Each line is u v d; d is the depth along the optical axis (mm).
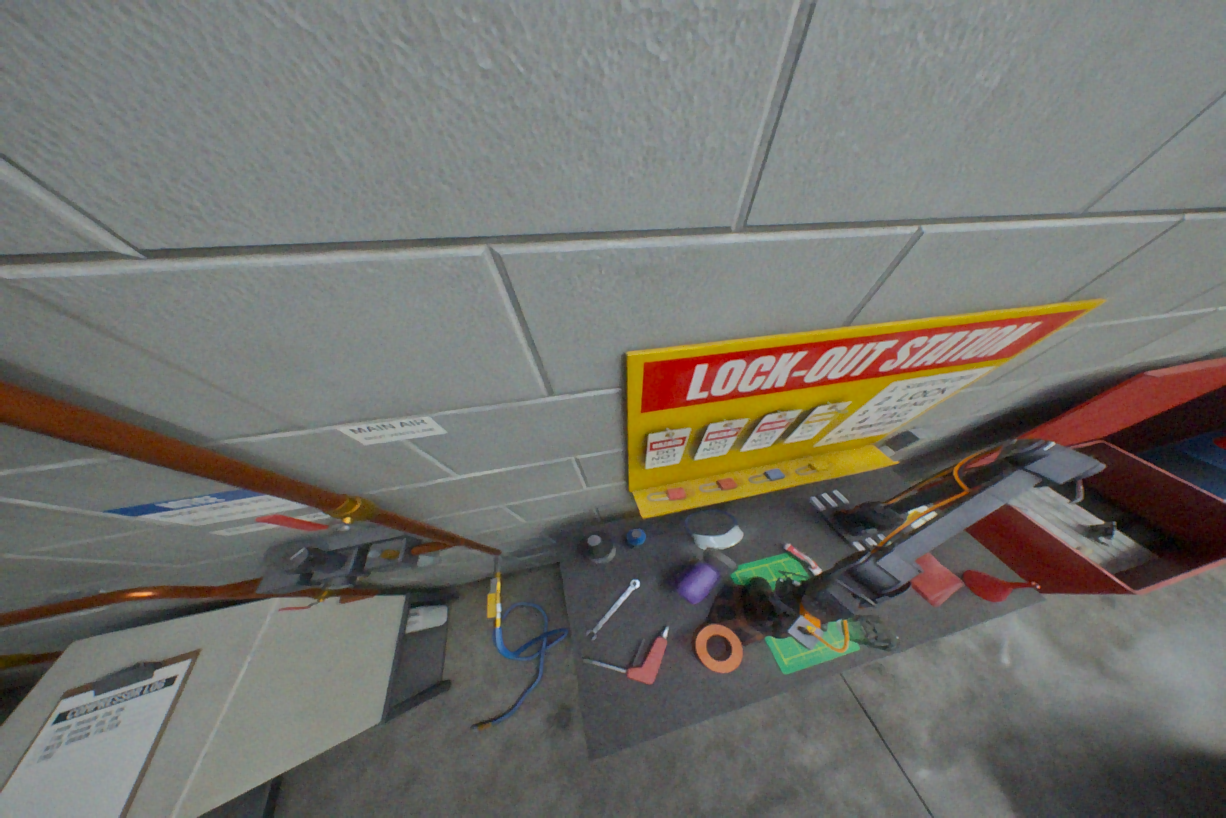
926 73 182
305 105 141
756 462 790
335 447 363
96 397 242
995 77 192
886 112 195
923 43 170
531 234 210
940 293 368
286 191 164
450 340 270
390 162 164
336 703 807
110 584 565
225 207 164
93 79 124
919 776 1093
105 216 157
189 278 188
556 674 1292
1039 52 186
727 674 680
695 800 1048
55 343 203
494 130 162
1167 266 431
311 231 182
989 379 671
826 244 271
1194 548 1039
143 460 218
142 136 138
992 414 954
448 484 519
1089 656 1357
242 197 163
